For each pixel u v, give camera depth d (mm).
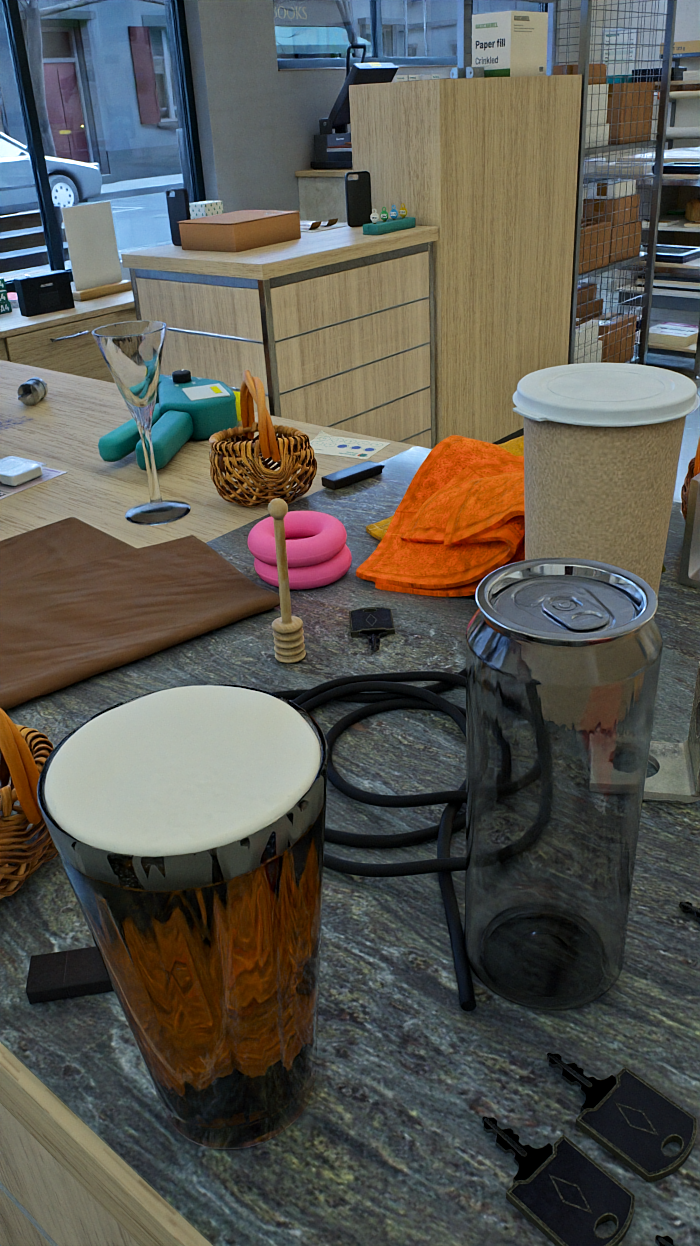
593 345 4124
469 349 3371
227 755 289
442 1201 318
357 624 661
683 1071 355
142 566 768
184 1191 325
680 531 779
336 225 3190
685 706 562
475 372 3439
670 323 4854
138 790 276
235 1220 316
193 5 5312
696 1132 329
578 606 323
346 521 833
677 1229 305
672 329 4736
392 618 666
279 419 1115
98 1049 377
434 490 775
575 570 344
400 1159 331
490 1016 381
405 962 408
